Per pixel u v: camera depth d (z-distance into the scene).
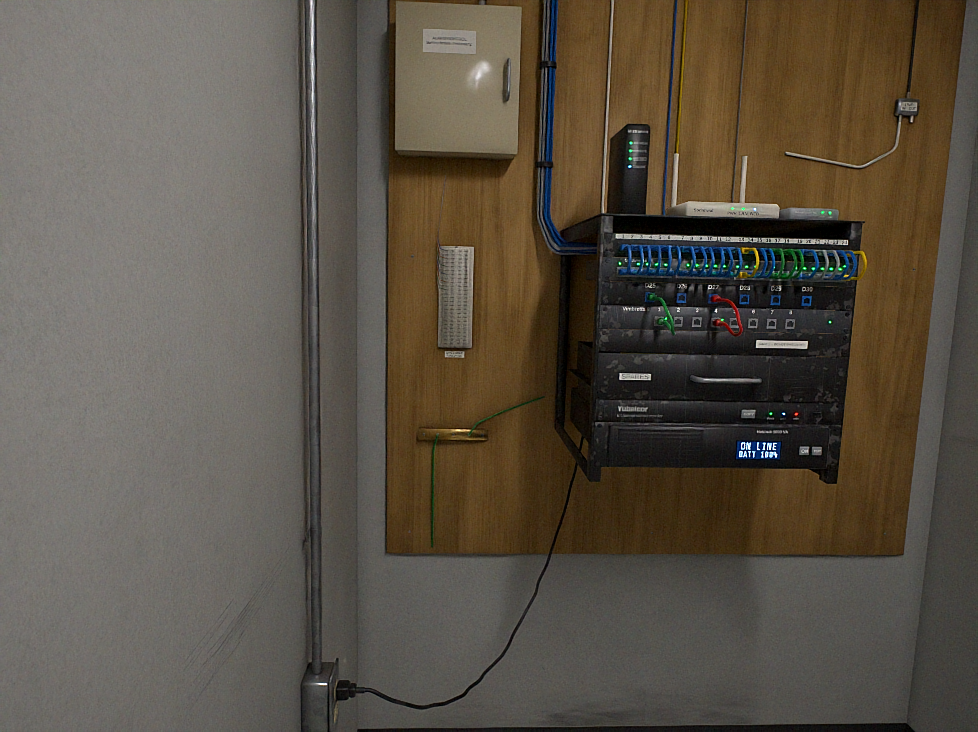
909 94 1.618
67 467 0.415
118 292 0.475
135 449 0.505
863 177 1.653
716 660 1.831
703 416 1.247
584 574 1.778
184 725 0.609
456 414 1.683
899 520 1.781
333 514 1.370
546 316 1.661
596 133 1.607
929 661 1.800
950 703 1.722
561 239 1.564
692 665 1.829
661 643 1.816
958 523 1.706
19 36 0.363
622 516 1.741
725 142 1.625
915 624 1.845
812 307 1.229
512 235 1.630
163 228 0.546
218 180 0.671
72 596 0.423
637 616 1.802
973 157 1.678
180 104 0.575
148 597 0.531
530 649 1.799
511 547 1.738
